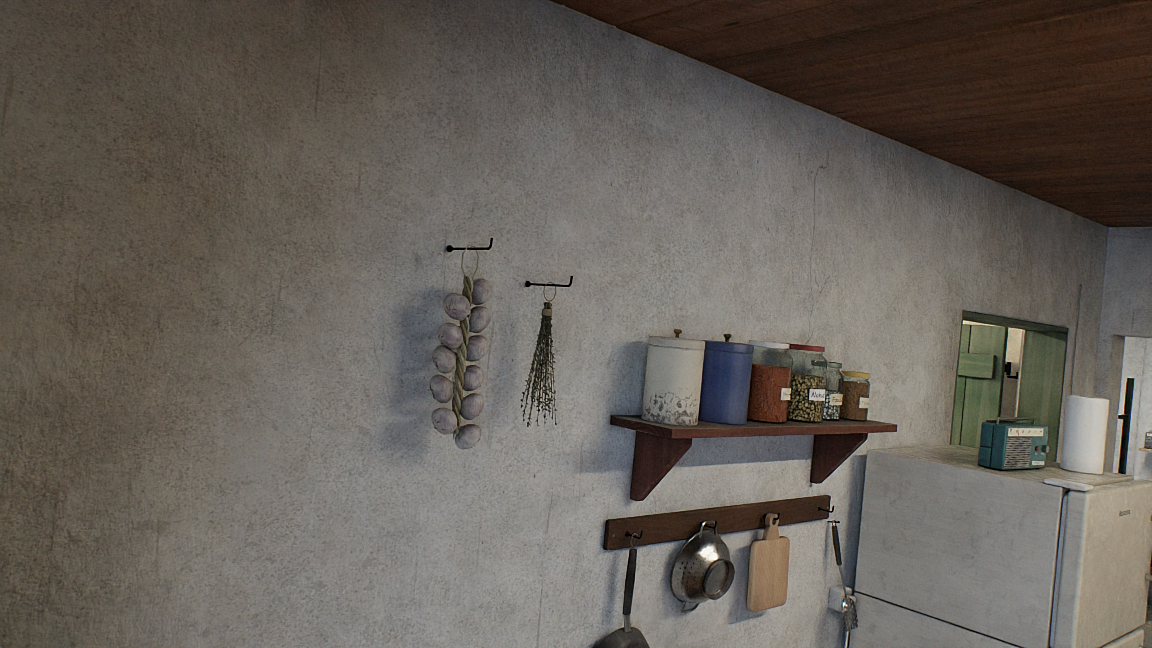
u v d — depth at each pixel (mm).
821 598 2607
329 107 1496
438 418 1567
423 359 1652
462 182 1683
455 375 1606
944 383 3039
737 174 2230
